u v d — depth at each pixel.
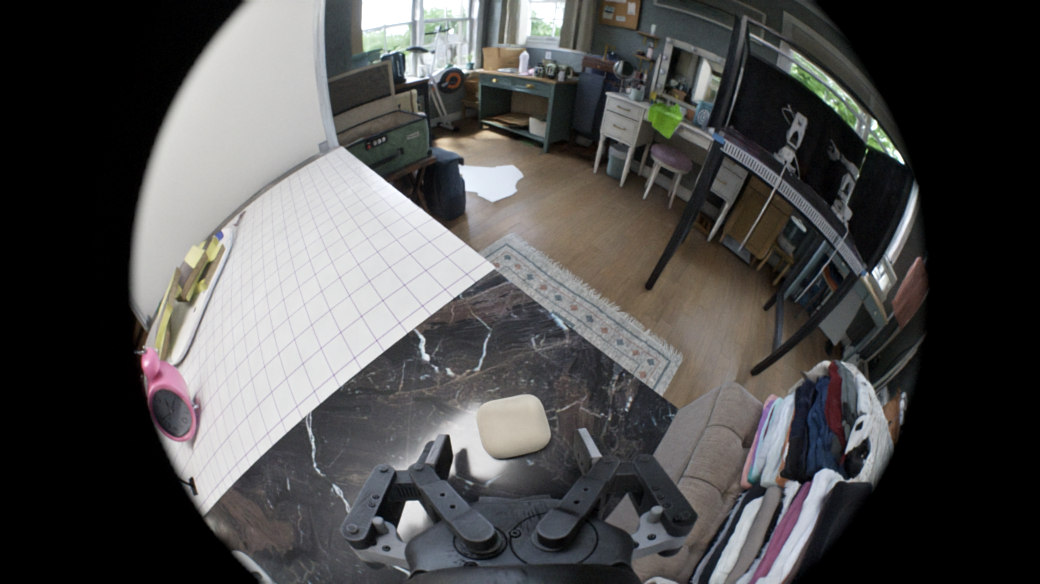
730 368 1.105
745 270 1.627
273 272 0.264
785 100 0.659
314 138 0.505
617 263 1.513
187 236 0.222
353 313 0.245
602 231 1.687
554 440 0.192
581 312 1.272
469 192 1.856
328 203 0.371
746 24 0.312
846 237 0.429
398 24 1.562
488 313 0.264
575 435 0.152
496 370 0.228
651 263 1.543
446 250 0.313
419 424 0.188
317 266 0.280
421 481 0.094
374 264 0.290
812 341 1.218
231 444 0.102
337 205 0.366
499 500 0.089
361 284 0.270
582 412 0.208
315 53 0.310
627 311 1.303
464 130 2.741
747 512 0.265
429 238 0.324
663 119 1.471
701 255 1.659
